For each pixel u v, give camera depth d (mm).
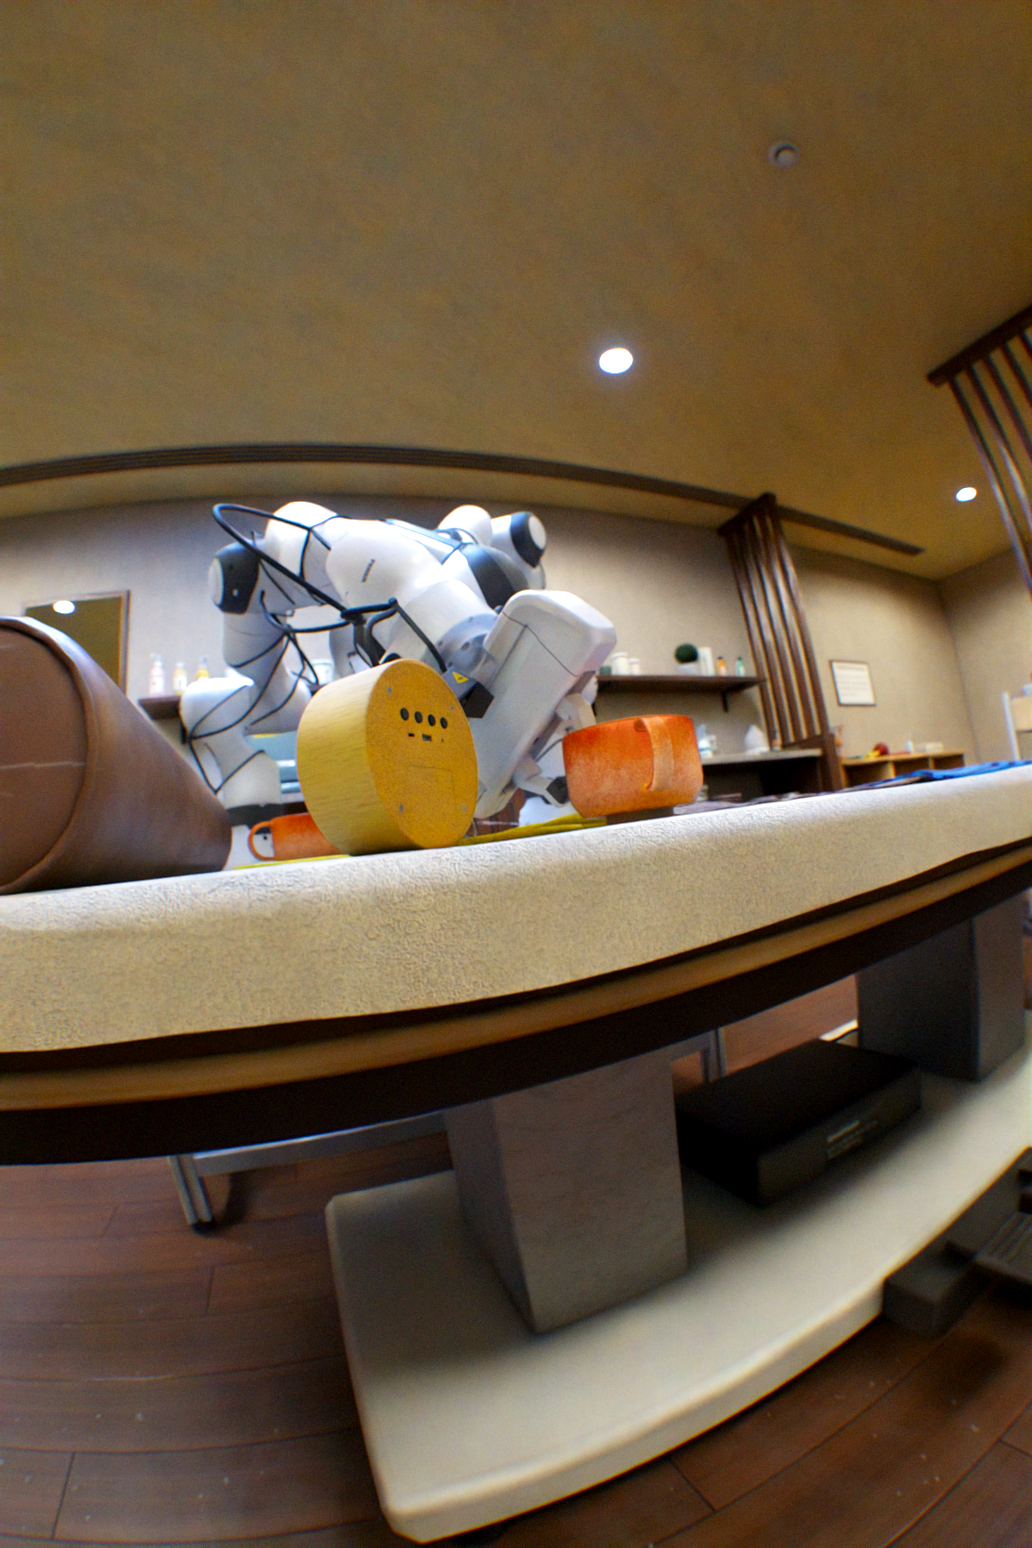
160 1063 185
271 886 201
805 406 2392
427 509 2925
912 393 2221
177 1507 241
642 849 258
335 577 504
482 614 465
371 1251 578
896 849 316
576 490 3077
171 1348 461
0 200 710
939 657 4570
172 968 181
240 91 725
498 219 1340
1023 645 4058
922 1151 591
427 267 1497
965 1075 726
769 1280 449
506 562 579
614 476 2996
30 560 2122
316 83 767
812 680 3141
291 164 999
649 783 394
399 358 1912
